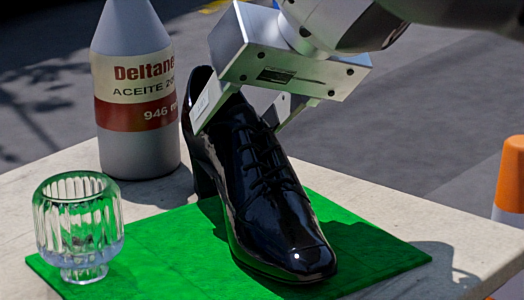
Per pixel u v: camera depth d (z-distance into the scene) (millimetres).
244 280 877
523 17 315
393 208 994
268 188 892
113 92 1036
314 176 1064
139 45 1021
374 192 1026
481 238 935
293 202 891
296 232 862
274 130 972
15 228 987
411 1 328
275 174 900
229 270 893
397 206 997
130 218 996
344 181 1051
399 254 906
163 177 1076
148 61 1025
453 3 317
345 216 973
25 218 1005
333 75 905
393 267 886
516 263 910
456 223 962
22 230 983
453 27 337
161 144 1060
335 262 847
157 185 1060
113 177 1076
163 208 1013
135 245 939
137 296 861
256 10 874
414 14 336
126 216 1000
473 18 322
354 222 962
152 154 1058
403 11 339
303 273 834
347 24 707
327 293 853
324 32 723
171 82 1057
